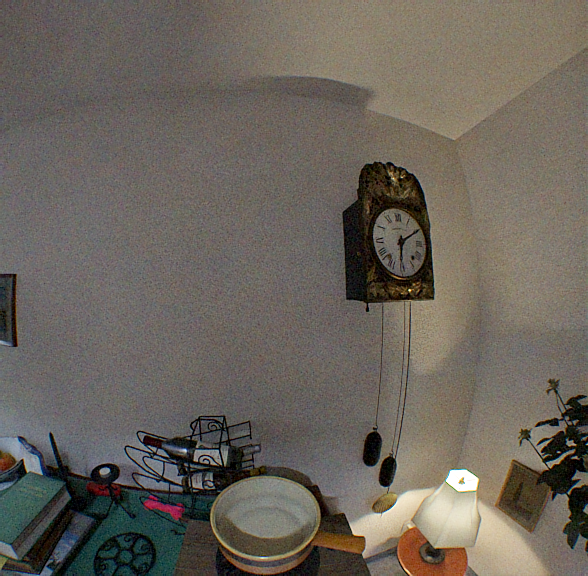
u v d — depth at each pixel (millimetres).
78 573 213
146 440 513
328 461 767
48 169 659
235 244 768
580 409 270
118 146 718
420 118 893
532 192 602
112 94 690
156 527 455
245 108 807
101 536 352
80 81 558
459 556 436
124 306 697
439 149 960
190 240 746
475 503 481
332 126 860
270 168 804
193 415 707
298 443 755
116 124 719
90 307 674
